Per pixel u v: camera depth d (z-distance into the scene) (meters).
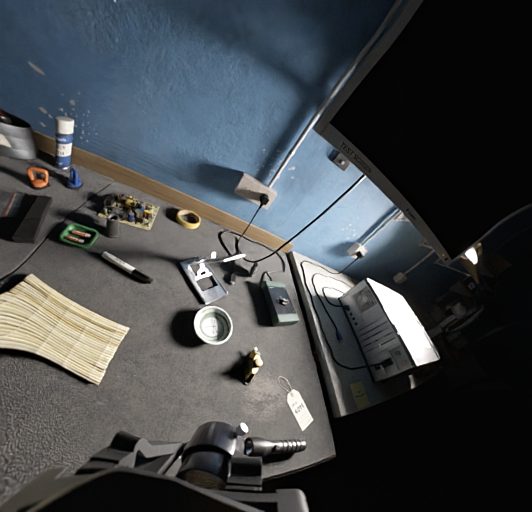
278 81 0.444
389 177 0.264
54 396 0.161
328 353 0.528
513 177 0.210
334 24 0.326
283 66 0.416
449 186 0.254
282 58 0.401
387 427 1.294
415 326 0.677
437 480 1.089
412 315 0.761
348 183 0.686
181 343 0.345
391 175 0.261
